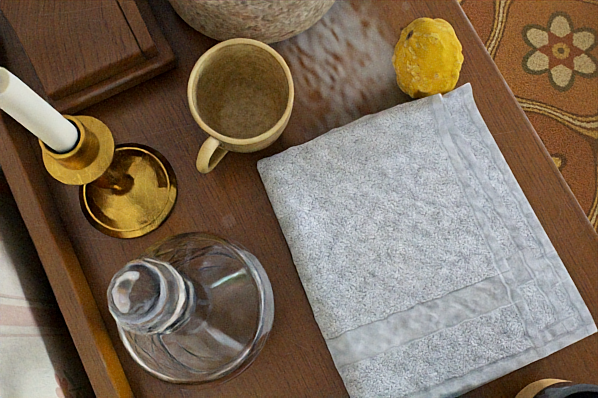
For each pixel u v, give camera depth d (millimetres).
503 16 1536
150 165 577
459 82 606
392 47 615
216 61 557
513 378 547
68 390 526
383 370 535
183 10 584
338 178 572
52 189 587
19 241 574
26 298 530
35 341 508
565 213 578
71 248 567
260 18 558
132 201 564
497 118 598
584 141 1465
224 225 578
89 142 435
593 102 1486
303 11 573
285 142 595
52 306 579
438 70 545
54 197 586
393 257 556
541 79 1499
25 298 528
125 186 550
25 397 448
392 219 563
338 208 566
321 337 556
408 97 604
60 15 554
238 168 590
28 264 570
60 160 428
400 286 551
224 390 547
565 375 547
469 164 577
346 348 540
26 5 543
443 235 560
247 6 538
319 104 603
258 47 544
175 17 624
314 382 548
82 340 516
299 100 604
